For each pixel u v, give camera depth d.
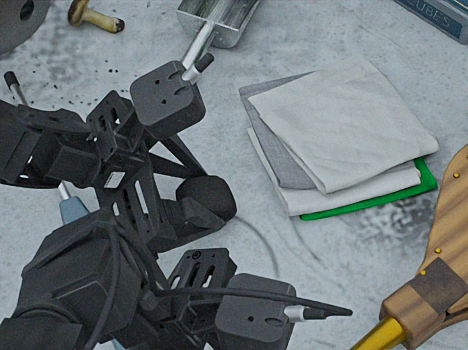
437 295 0.824
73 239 0.616
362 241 0.895
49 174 0.776
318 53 1.018
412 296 0.826
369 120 0.947
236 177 0.935
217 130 0.965
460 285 0.825
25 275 0.623
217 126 0.968
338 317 0.854
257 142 0.946
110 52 1.022
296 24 1.040
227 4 1.053
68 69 1.010
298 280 0.874
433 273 0.833
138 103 0.765
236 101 0.985
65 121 0.778
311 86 0.981
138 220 0.795
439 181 0.930
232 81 0.999
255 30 1.036
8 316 0.858
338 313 0.629
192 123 0.766
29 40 1.032
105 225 0.613
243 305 0.662
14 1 0.984
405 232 0.899
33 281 0.607
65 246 0.617
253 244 0.894
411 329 0.810
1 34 1.001
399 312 0.818
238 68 1.008
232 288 0.622
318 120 0.948
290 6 1.054
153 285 0.650
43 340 0.551
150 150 0.953
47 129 0.748
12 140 0.734
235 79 1.000
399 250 0.889
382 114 0.952
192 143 0.957
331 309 0.626
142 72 1.007
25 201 0.922
